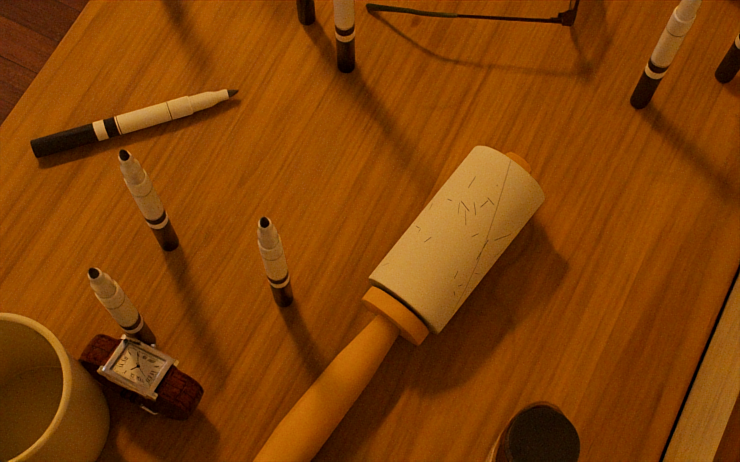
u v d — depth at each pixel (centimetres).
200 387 58.6
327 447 60.3
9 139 67.5
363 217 65.4
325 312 63.2
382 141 67.3
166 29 70.3
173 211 65.6
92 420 56.6
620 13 70.4
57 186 66.3
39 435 60.1
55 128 67.8
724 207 65.4
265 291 63.7
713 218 65.2
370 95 68.5
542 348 62.3
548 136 67.3
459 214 59.2
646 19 70.2
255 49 69.7
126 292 63.8
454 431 60.6
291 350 62.4
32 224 65.4
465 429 60.6
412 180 66.3
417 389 61.5
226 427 60.8
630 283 63.7
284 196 66.0
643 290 63.6
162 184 66.3
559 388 61.5
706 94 68.2
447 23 70.3
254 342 62.6
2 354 58.2
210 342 62.6
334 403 58.3
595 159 66.7
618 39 69.7
